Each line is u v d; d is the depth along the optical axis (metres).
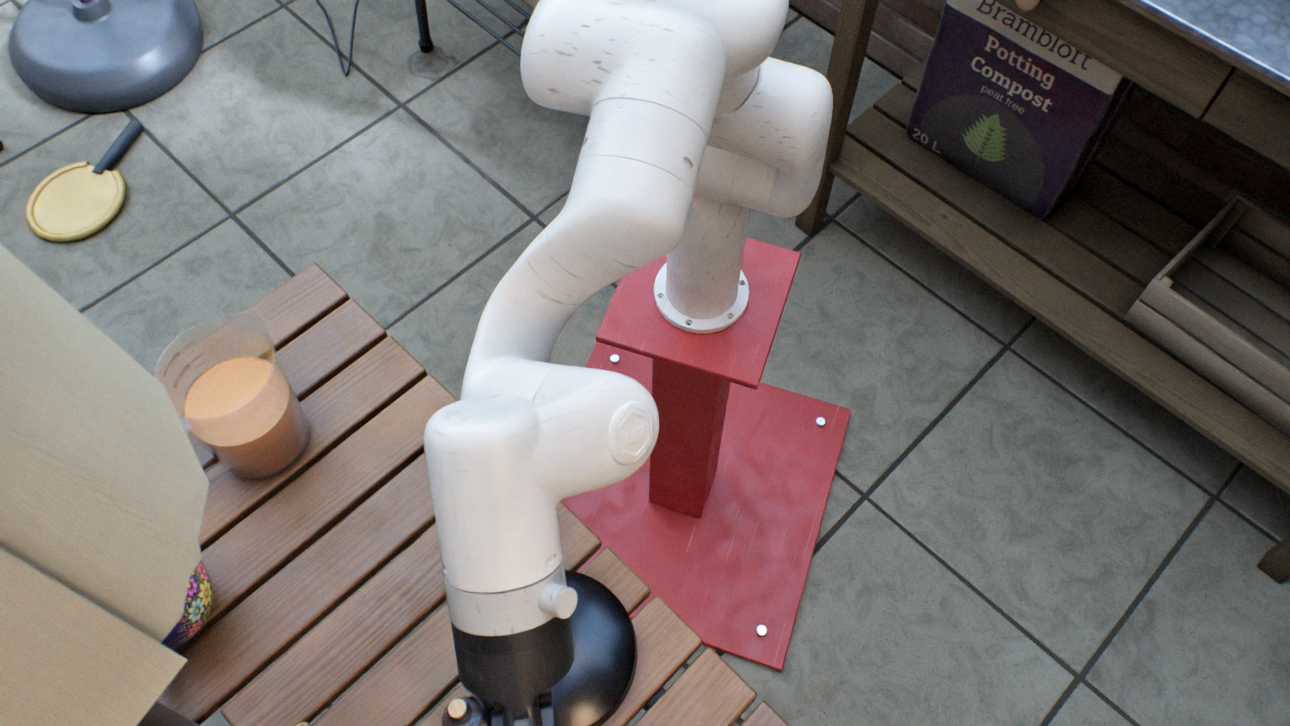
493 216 2.202
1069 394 1.999
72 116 2.325
